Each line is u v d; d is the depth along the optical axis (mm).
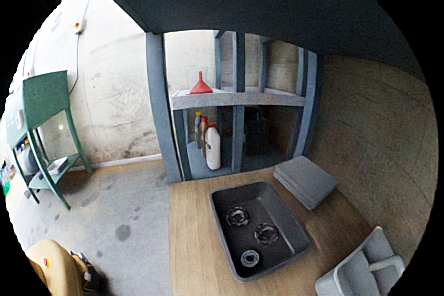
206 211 381
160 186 783
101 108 726
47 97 286
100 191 692
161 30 221
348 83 313
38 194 424
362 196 308
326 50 261
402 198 113
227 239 299
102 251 355
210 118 985
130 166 959
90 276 164
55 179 431
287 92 669
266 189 384
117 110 777
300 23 157
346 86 328
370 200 265
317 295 122
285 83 705
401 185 128
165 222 567
